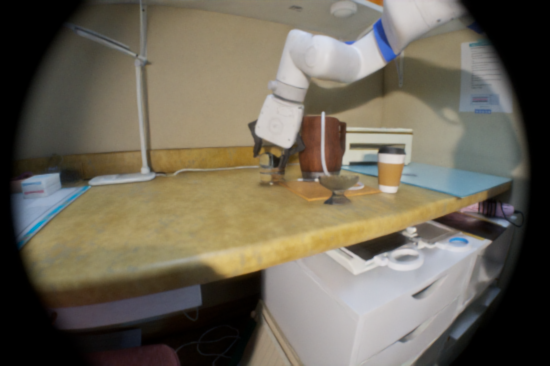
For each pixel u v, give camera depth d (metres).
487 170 0.761
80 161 0.674
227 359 0.828
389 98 1.142
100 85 0.672
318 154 0.612
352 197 0.502
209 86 0.817
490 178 0.675
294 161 1.004
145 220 0.371
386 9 0.298
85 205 0.439
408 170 0.813
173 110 0.784
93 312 0.255
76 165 0.671
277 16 0.812
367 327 0.339
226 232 0.330
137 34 0.685
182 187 0.593
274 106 0.510
